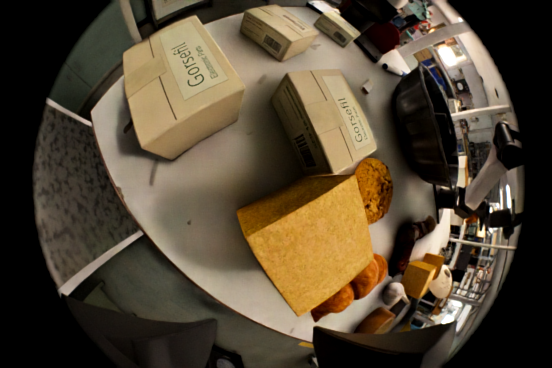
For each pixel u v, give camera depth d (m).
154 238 0.116
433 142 0.145
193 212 0.131
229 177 0.142
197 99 0.077
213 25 0.126
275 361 0.951
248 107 0.146
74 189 0.136
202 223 0.133
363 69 0.205
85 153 0.203
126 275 0.598
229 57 0.137
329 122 0.116
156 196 0.119
